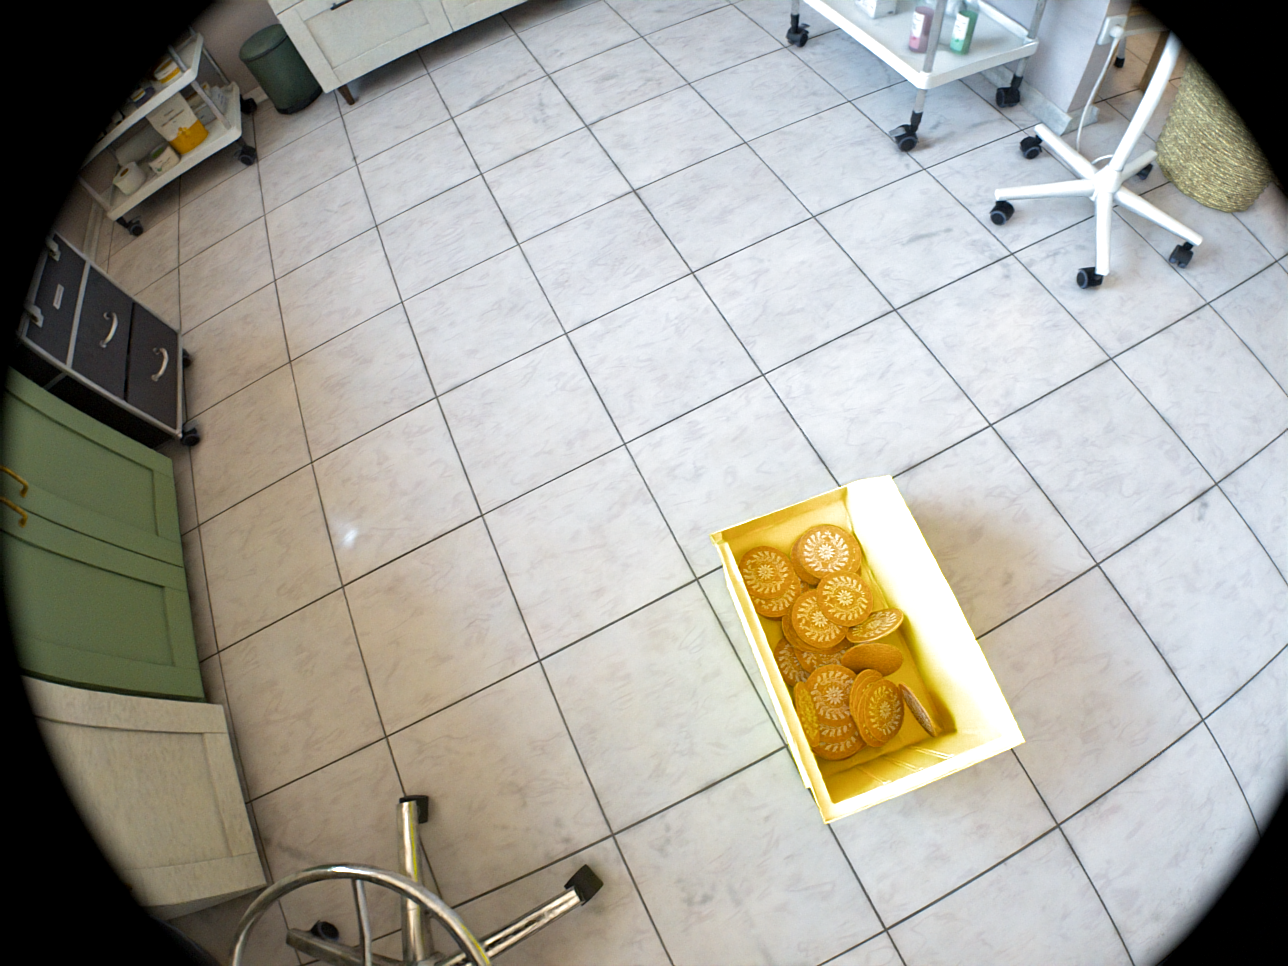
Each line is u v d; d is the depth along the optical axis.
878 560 0.992
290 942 0.860
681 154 1.516
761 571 1.045
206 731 0.976
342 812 1.019
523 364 1.328
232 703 1.120
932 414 1.162
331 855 0.992
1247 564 0.974
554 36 1.813
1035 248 1.279
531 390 1.300
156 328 1.340
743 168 1.469
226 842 0.893
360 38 1.624
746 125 1.530
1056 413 1.130
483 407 1.299
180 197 1.802
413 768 1.036
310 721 1.089
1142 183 1.318
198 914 0.966
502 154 1.609
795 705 0.869
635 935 0.897
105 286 1.184
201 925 0.957
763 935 0.876
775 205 1.410
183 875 0.763
